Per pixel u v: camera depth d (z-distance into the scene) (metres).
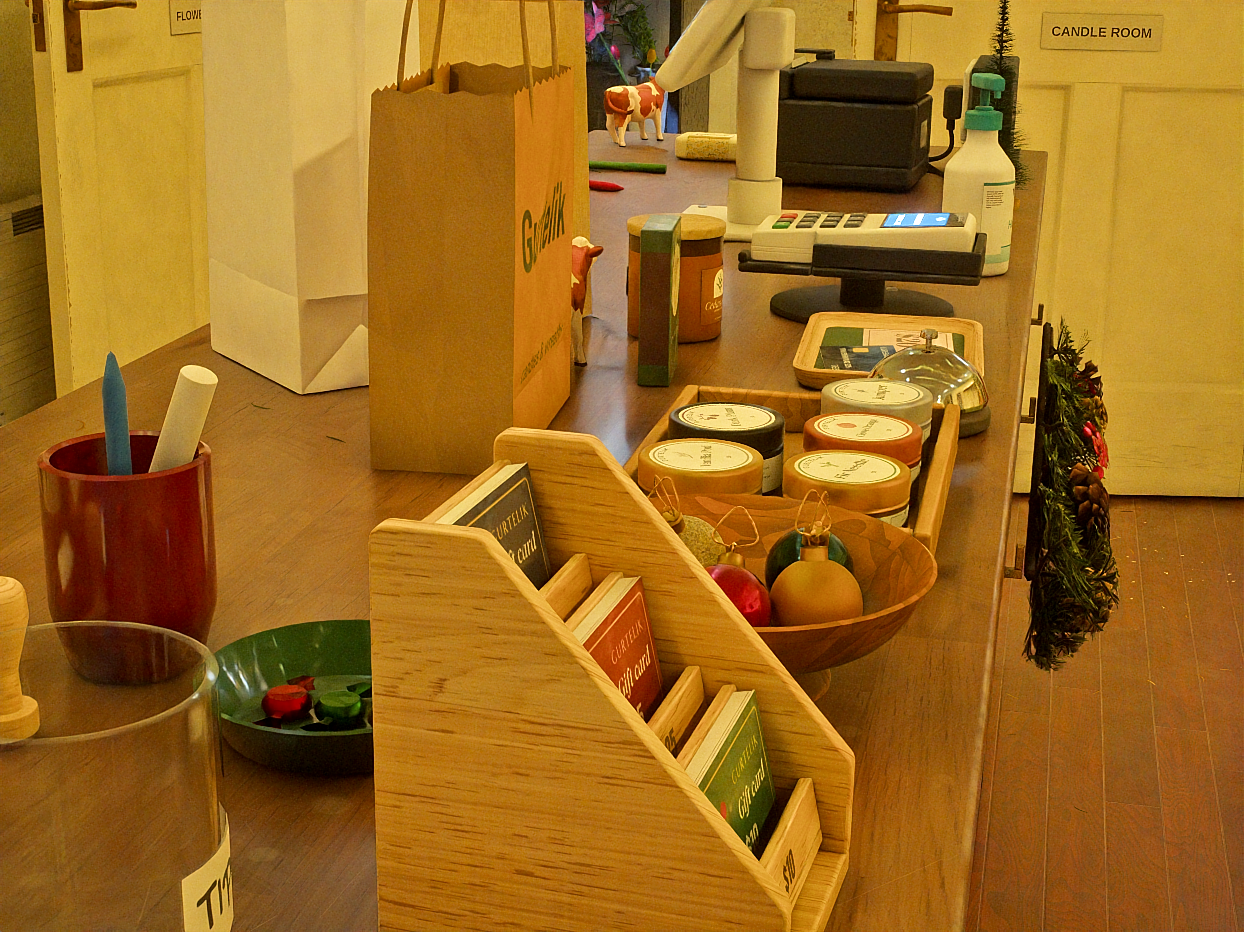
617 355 1.382
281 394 1.264
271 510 1.033
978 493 1.082
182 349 1.379
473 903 0.581
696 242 1.399
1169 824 2.652
